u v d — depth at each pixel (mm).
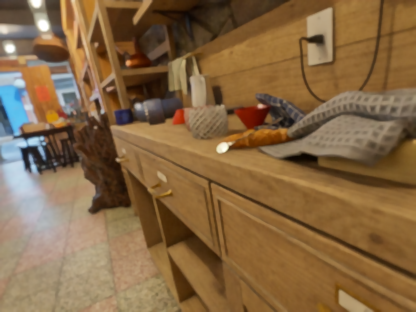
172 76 1277
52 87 5990
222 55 977
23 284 1441
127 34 1646
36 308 1242
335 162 231
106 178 2243
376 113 218
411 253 152
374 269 177
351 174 216
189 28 1161
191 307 1000
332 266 211
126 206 2277
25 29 4179
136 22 1184
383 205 162
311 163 259
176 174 509
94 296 1262
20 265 1636
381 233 166
